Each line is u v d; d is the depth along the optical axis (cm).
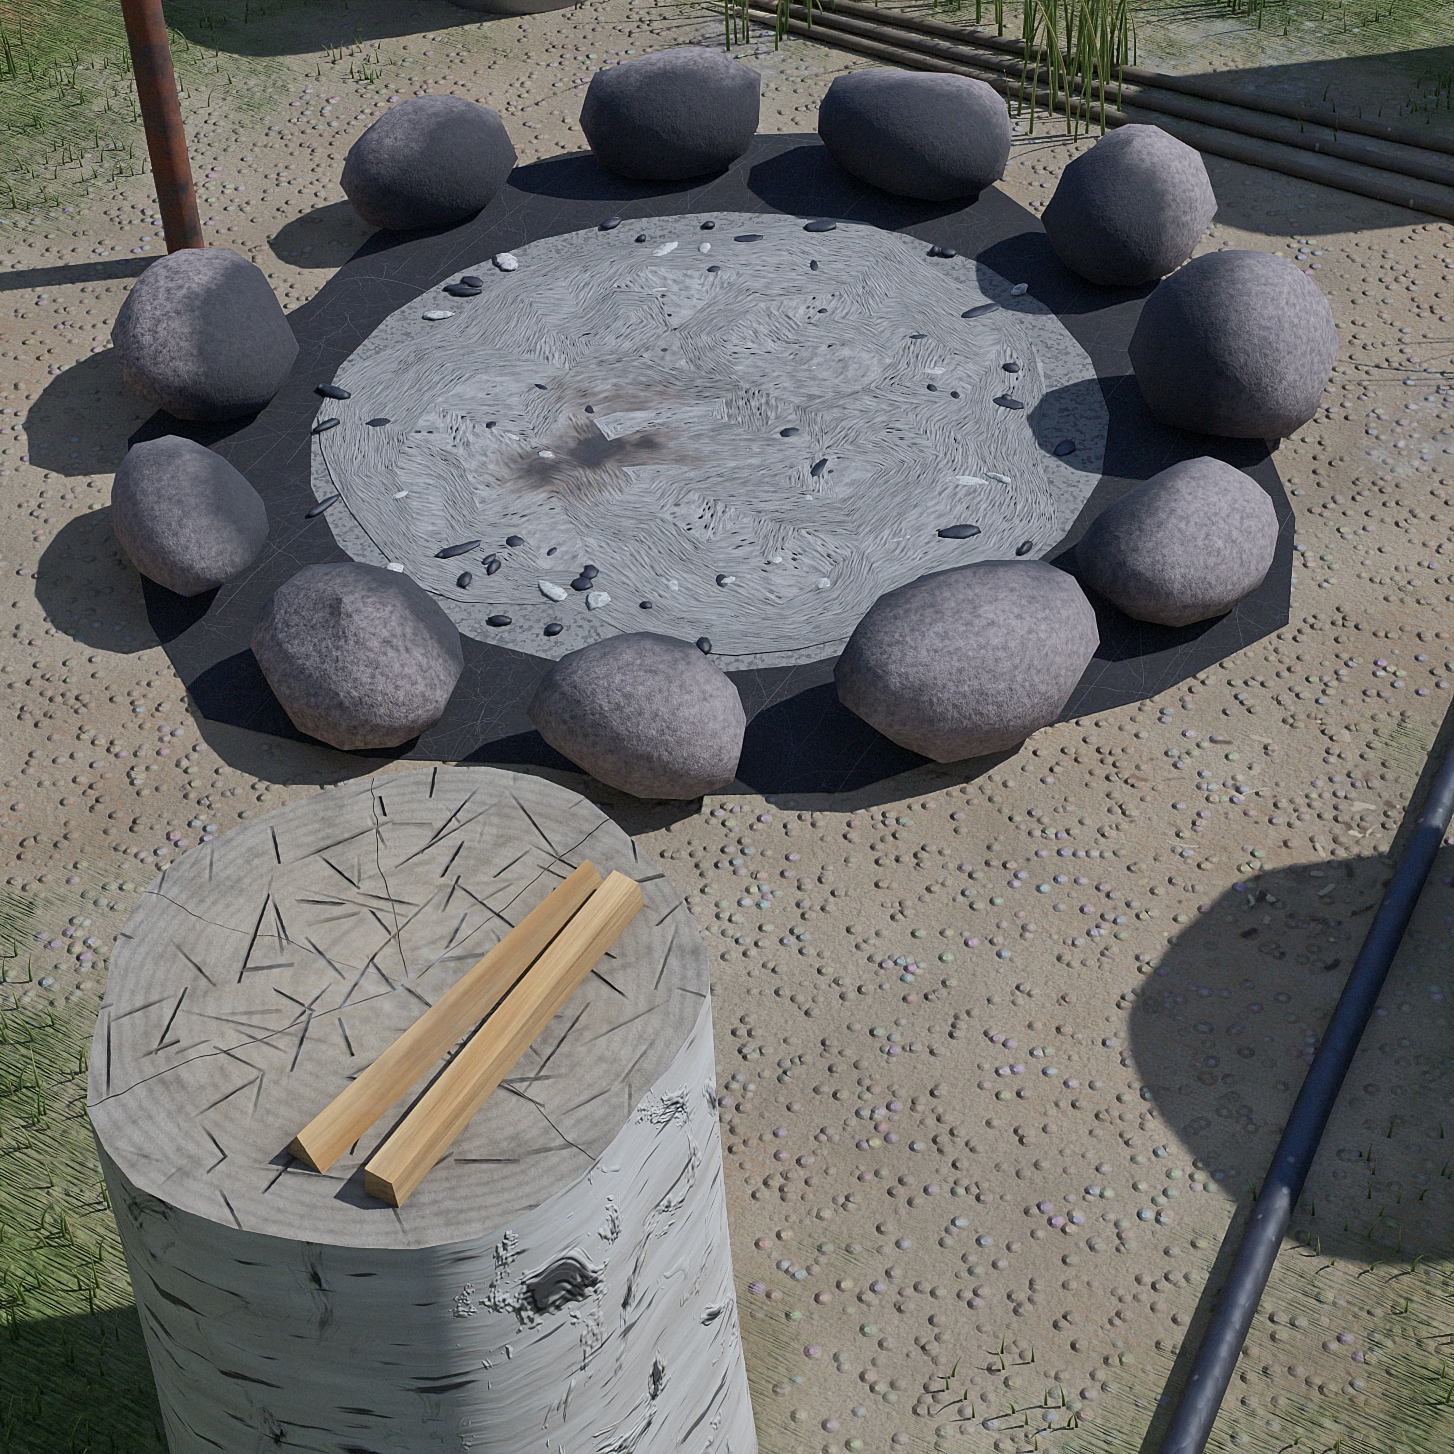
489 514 241.4
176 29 309.9
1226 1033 197.9
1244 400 238.2
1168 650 227.3
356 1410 143.6
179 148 266.9
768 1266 184.7
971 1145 191.4
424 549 238.5
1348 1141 190.4
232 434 252.3
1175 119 287.9
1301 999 199.9
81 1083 198.6
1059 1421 175.2
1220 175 279.8
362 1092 141.1
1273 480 243.2
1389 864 209.3
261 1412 145.9
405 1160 137.3
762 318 261.2
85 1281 186.0
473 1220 136.4
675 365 256.4
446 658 219.7
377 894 152.9
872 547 236.2
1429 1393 175.7
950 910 207.6
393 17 310.0
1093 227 257.4
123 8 258.2
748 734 220.7
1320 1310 180.5
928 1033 198.9
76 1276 184.9
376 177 269.5
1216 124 286.0
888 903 208.4
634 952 149.0
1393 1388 176.0
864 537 237.2
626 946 149.3
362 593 219.7
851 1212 187.7
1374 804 214.0
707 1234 154.4
